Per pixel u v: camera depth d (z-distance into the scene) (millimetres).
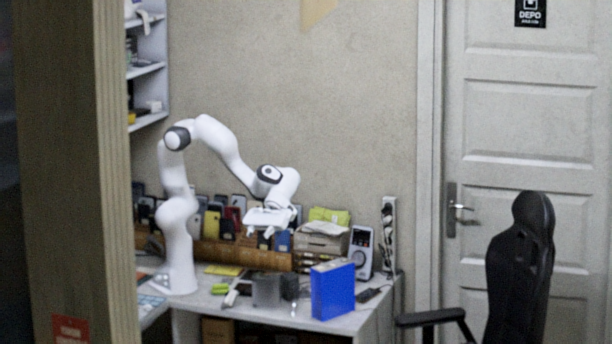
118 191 2072
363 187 4446
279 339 4429
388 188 4419
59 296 2065
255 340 4333
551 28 4232
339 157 4458
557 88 4261
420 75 4312
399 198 4411
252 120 4541
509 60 4286
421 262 4404
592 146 4250
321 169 4485
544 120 4281
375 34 4357
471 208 4335
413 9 4305
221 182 4614
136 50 4512
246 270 4402
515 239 4070
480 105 4340
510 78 4294
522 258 4072
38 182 2046
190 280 4130
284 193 3932
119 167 2075
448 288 4463
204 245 4484
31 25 2005
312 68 4443
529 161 4321
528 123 4299
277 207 3900
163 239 4533
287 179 3975
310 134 4480
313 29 4423
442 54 4312
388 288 4259
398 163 4395
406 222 4416
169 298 4054
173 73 4614
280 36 4464
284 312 3978
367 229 4344
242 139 4564
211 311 3982
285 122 4502
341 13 4384
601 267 4286
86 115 1995
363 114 4409
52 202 2041
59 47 1994
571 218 4297
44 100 2017
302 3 1157
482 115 4343
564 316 4351
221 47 4539
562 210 4303
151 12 4585
